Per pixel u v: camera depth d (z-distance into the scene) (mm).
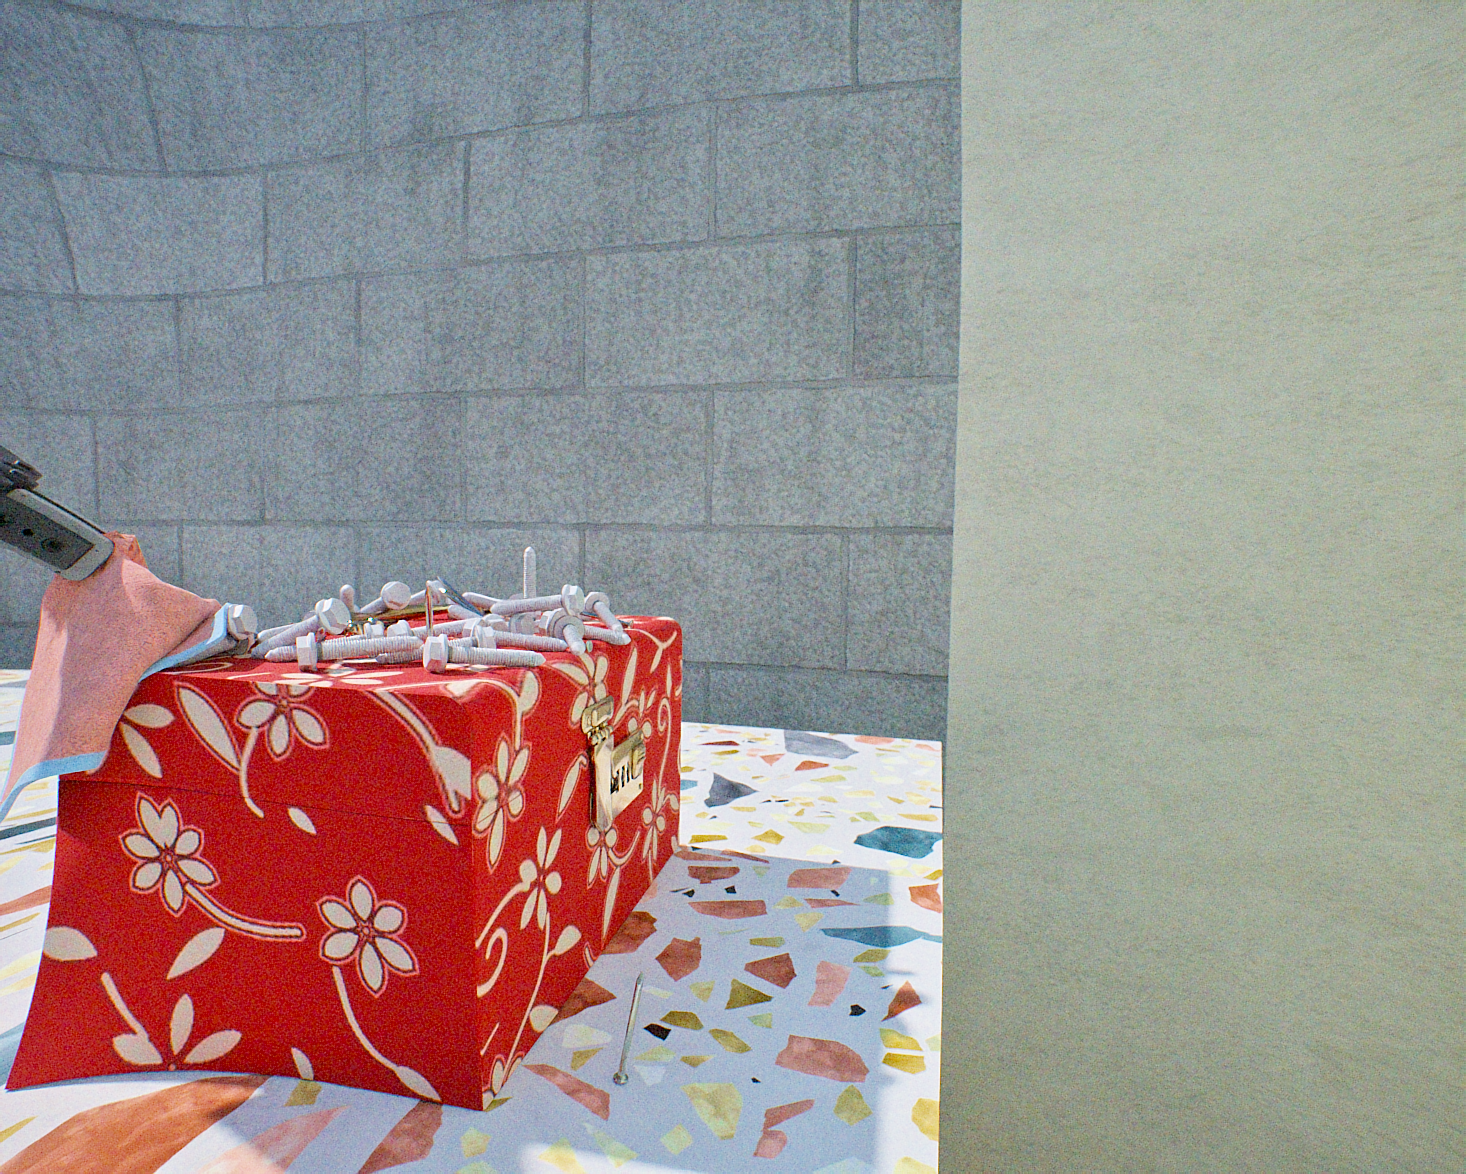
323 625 361
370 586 1305
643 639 509
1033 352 1040
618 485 1190
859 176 1079
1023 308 1040
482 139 1210
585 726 408
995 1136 1113
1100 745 1050
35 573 1488
